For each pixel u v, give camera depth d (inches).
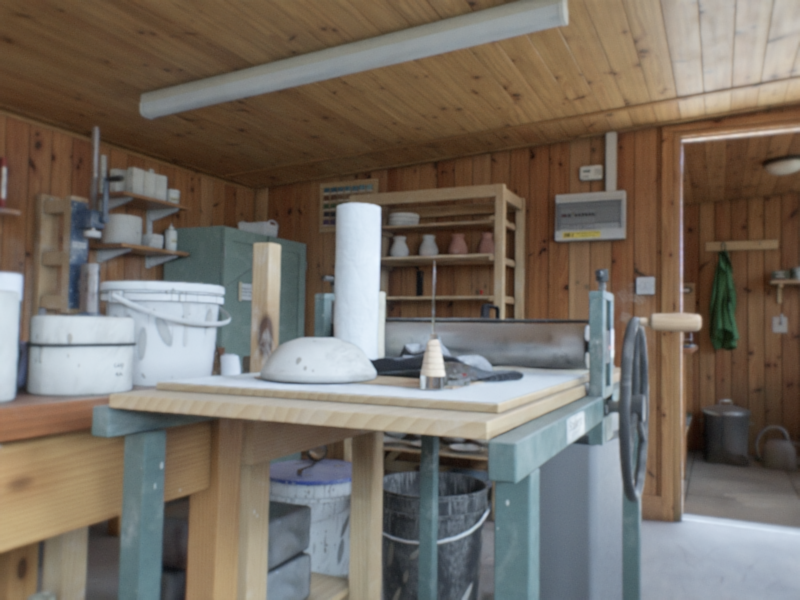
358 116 128.90
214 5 86.20
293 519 72.76
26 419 36.20
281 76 102.34
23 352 44.57
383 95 118.55
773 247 213.31
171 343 49.17
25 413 36.15
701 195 212.34
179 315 49.38
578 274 145.81
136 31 92.57
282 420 30.62
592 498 83.69
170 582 67.98
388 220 164.32
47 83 109.38
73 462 41.08
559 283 147.44
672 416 136.24
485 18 89.10
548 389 37.75
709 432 198.71
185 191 159.51
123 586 37.06
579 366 47.56
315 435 64.76
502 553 28.27
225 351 145.36
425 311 160.55
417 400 30.85
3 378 37.20
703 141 153.45
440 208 158.40
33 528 38.75
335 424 29.45
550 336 47.87
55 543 66.56
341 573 91.76
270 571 69.27
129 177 135.74
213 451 51.95
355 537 77.73
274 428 58.80
